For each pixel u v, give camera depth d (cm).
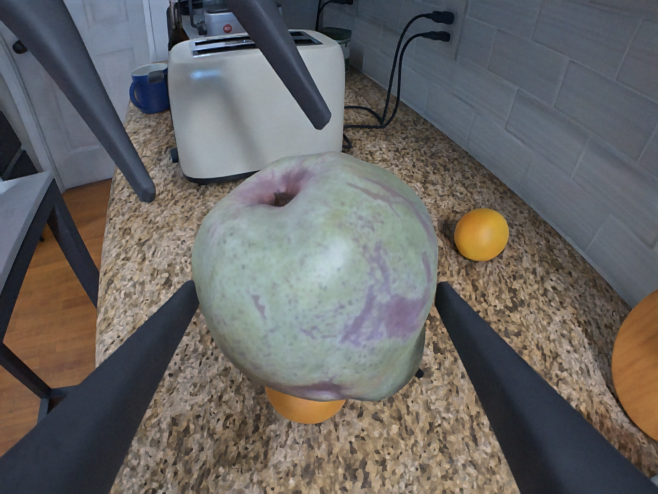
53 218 59.8
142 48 170.0
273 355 8.4
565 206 49.0
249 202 9.6
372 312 8.6
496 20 50.7
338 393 10.0
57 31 8.1
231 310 8.3
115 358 7.0
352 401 31.7
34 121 166.0
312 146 55.5
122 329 35.2
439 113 72.2
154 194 9.2
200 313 37.5
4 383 111.6
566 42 40.7
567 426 5.3
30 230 48.4
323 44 48.1
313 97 12.8
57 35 8.1
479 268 44.5
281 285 8.0
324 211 8.3
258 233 8.3
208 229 9.3
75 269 69.4
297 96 13.2
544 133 49.4
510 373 6.9
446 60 65.5
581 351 35.8
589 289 42.7
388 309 8.8
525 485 5.3
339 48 48.6
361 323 8.6
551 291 42.2
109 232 45.7
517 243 48.4
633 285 40.2
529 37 46.2
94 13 146.7
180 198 51.6
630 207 38.7
